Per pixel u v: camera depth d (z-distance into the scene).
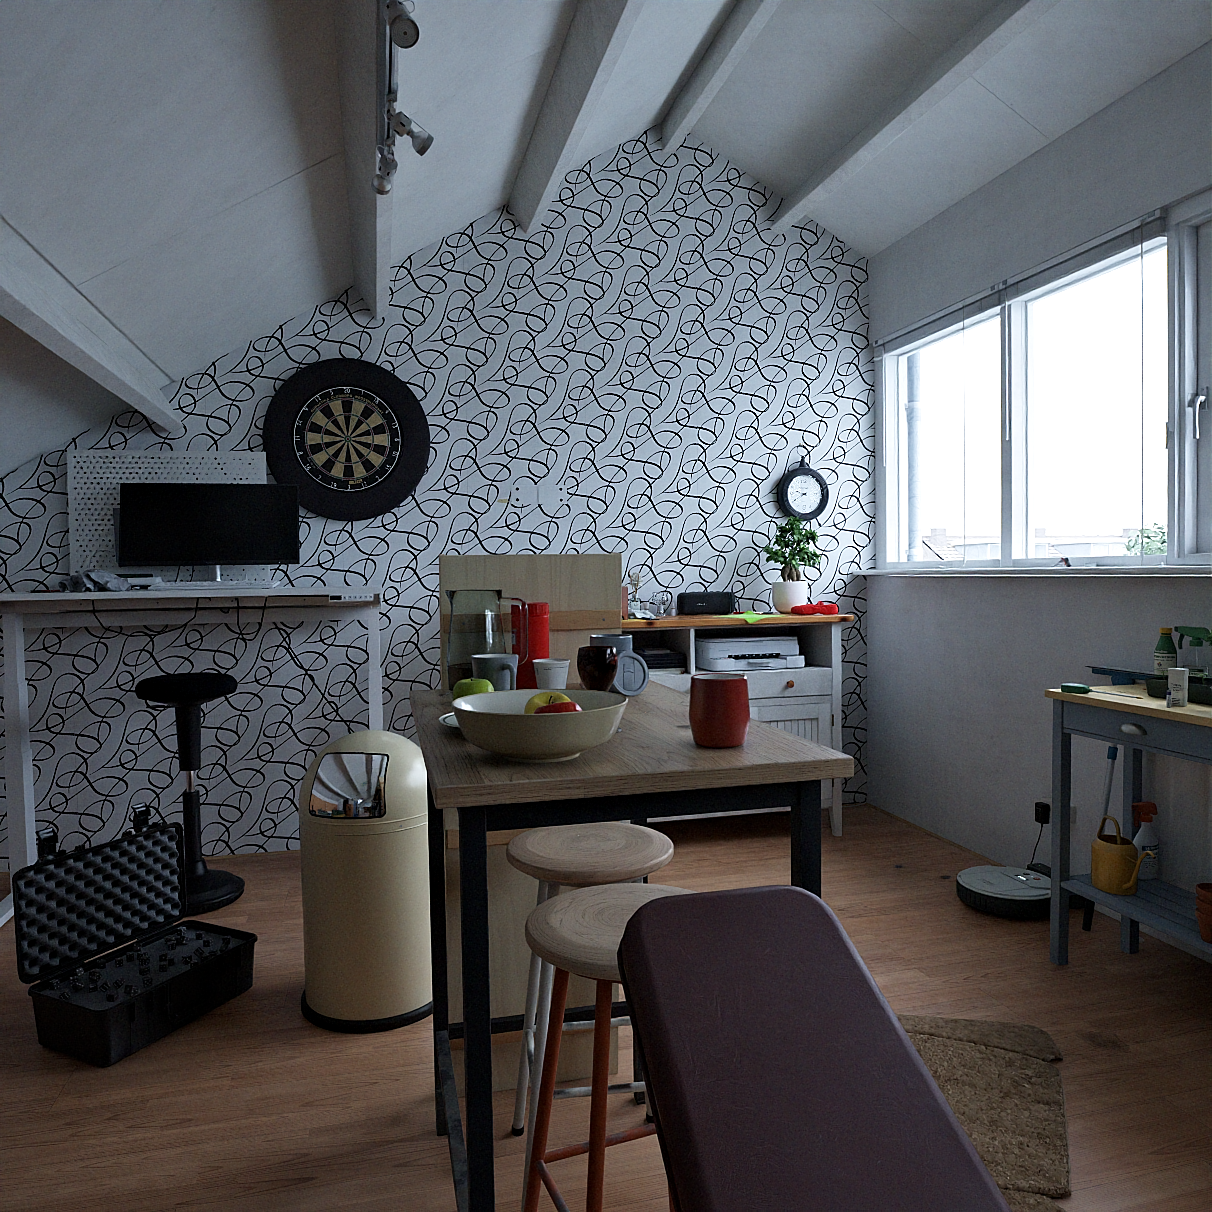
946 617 3.708
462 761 1.117
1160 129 2.644
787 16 3.139
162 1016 2.192
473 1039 1.035
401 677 3.804
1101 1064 2.018
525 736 1.050
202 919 2.980
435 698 1.694
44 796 3.487
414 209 3.283
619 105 3.478
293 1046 2.161
